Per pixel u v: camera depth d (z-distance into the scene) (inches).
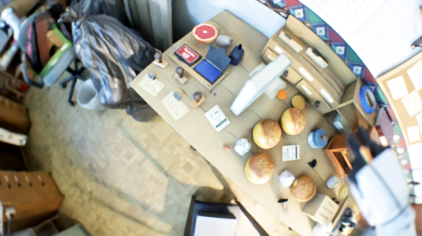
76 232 34.60
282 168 22.01
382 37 9.51
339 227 18.74
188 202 47.09
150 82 23.84
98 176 46.71
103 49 22.37
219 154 22.08
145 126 51.77
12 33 24.69
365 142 7.36
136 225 43.88
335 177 20.53
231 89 24.32
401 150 14.46
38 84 31.50
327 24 16.11
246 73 25.11
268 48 22.76
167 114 22.95
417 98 7.59
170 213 45.86
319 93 21.44
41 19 20.78
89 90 46.96
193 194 47.78
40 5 35.36
